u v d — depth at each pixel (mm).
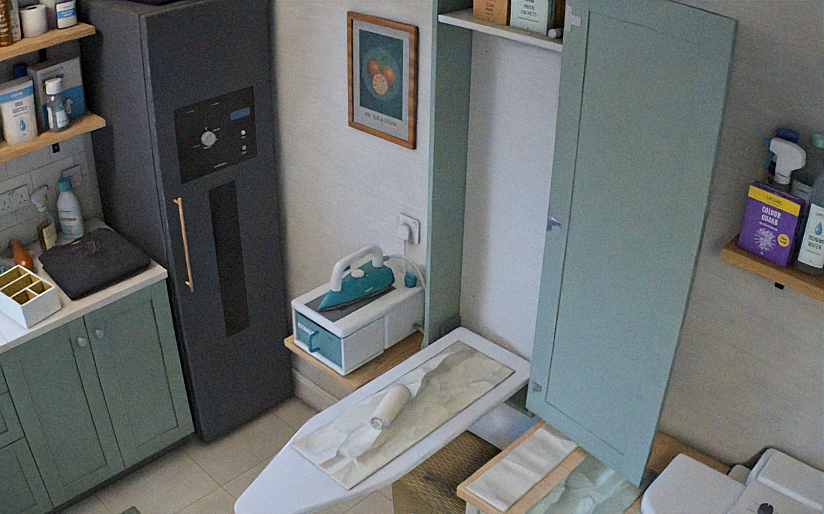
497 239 2410
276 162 3100
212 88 2697
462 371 2392
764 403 1951
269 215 3118
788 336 1839
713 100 1508
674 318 1762
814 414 1848
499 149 2277
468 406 2257
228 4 2611
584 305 1991
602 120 1763
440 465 2522
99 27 2647
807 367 1825
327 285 2637
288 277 3337
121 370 2856
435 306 2529
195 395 3151
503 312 2504
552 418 2221
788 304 1811
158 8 2476
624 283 1860
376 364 2577
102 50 2686
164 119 2594
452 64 2173
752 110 1710
